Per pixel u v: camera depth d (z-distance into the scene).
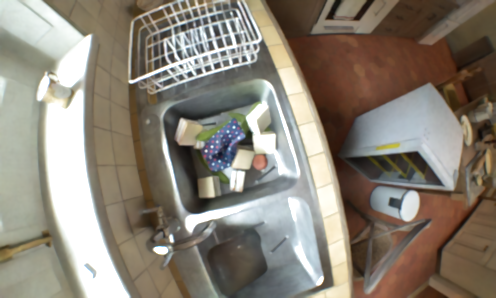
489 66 0.924
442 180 0.537
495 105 0.559
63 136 0.250
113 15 0.397
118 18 0.432
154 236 0.327
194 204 0.521
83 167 0.244
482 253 0.654
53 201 0.233
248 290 0.499
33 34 0.164
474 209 1.241
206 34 0.527
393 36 1.565
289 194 0.462
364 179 1.354
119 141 0.408
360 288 1.218
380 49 1.524
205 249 0.494
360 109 1.428
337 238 0.448
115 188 0.344
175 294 0.391
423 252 1.239
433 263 1.206
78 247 0.223
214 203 0.540
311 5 1.010
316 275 0.463
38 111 0.255
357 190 1.343
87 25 0.275
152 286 0.321
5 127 0.150
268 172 0.642
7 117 0.155
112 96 0.402
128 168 0.423
